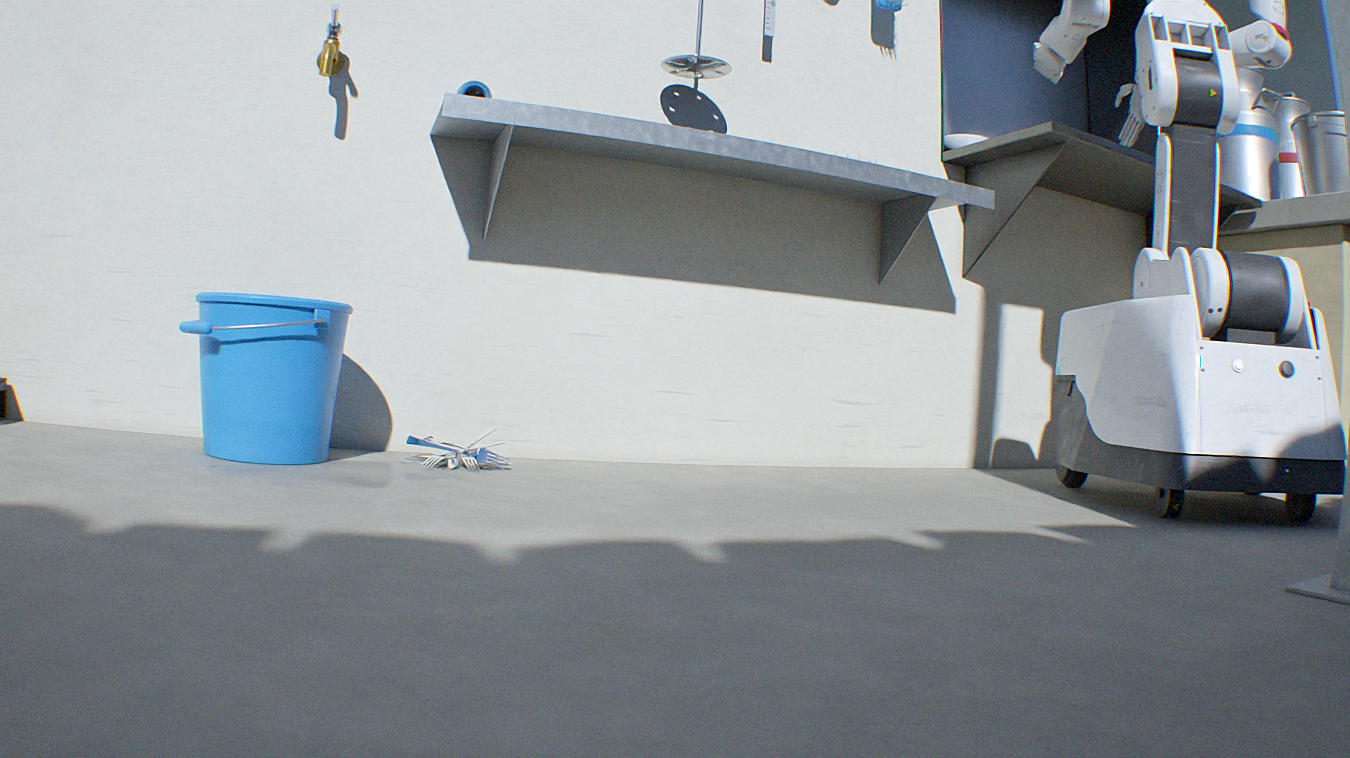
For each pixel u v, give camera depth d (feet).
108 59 4.636
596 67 5.801
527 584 2.431
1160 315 4.365
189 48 4.838
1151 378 4.309
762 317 6.242
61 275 4.580
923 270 6.731
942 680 1.764
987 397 6.975
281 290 5.113
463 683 1.596
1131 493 5.398
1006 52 8.366
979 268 6.935
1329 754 1.137
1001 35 8.347
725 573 2.764
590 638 1.977
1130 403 4.443
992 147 6.202
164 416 4.848
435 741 1.310
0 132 4.370
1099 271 7.466
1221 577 2.714
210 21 4.878
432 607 2.094
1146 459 4.184
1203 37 5.157
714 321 6.115
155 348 4.824
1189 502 4.925
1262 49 4.915
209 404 4.174
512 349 5.633
